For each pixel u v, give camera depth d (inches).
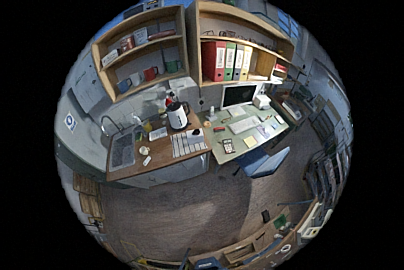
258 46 15.44
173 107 25.25
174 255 21.09
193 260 16.20
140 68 19.65
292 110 36.50
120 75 17.27
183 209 43.94
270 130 38.67
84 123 13.67
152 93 28.97
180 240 30.61
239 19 10.88
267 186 48.45
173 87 30.86
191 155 26.52
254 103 48.92
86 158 12.85
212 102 44.77
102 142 24.66
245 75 24.86
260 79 28.88
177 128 30.43
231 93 34.67
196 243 29.74
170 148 27.85
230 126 39.41
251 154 44.09
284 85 50.69
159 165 24.76
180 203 46.08
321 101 48.22
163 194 48.73
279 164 25.78
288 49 16.08
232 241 29.22
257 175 32.32
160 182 44.36
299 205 31.71
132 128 33.11
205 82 24.42
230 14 8.38
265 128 39.37
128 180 28.43
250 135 37.32
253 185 50.34
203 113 45.01
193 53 17.56
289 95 53.34
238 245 22.18
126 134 31.45
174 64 19.24
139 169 23.73
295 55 23.79
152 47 15.51
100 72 8.10
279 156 28.30
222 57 18.13
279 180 49.17
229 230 34.77
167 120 34.54
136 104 28.94
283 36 9.33
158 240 28.13
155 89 28.30
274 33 11.45
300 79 48.30
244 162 41.66
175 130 30.64
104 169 21.54
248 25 13.26
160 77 20.20
